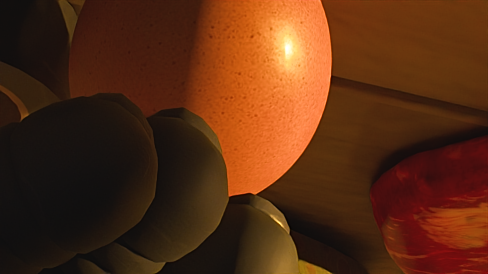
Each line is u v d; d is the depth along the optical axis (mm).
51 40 211
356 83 249
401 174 271
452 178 257
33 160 85
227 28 166
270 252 115
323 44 180
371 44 227
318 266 318
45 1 211
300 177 296
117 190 86
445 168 260
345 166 287
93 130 86
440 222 272
